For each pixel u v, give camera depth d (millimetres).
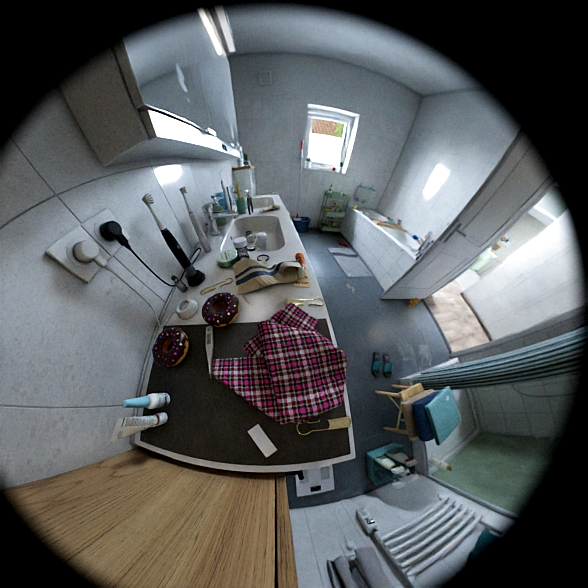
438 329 1061
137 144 81
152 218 245
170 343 268
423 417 381
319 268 1625
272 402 201
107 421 120
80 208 79
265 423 187
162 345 236
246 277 342
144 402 147
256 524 60
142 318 247
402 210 1269
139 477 87
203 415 192
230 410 199
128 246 175
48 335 62
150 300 274
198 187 436
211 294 341
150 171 187
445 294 1366
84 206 84
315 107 627
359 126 703
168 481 101
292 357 221
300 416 171
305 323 273
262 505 87
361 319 1207
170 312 317
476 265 1720
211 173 528
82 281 111
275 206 676
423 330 1079
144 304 254
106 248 142
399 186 1141
